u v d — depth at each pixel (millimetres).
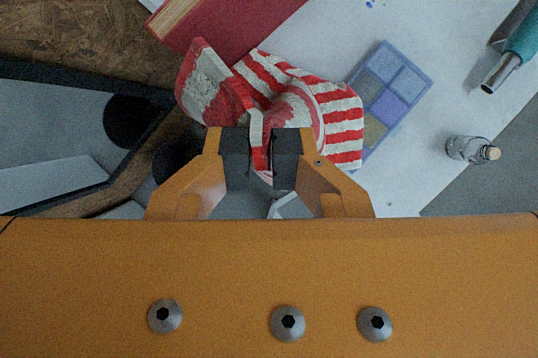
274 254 56
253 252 56
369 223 63
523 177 1267
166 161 1246
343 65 429
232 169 95
